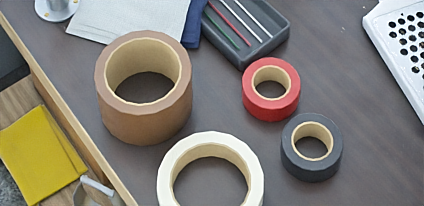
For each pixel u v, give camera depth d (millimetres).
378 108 778
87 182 1387
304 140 756
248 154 725
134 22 835
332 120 770
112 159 745
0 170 1777
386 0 851
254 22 843
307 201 716
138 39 773
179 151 728
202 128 765
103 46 829
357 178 731
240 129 764
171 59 777
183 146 731
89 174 1529
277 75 792
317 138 757
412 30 839
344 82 798
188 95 751
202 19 846
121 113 722
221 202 717
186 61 756
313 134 756
